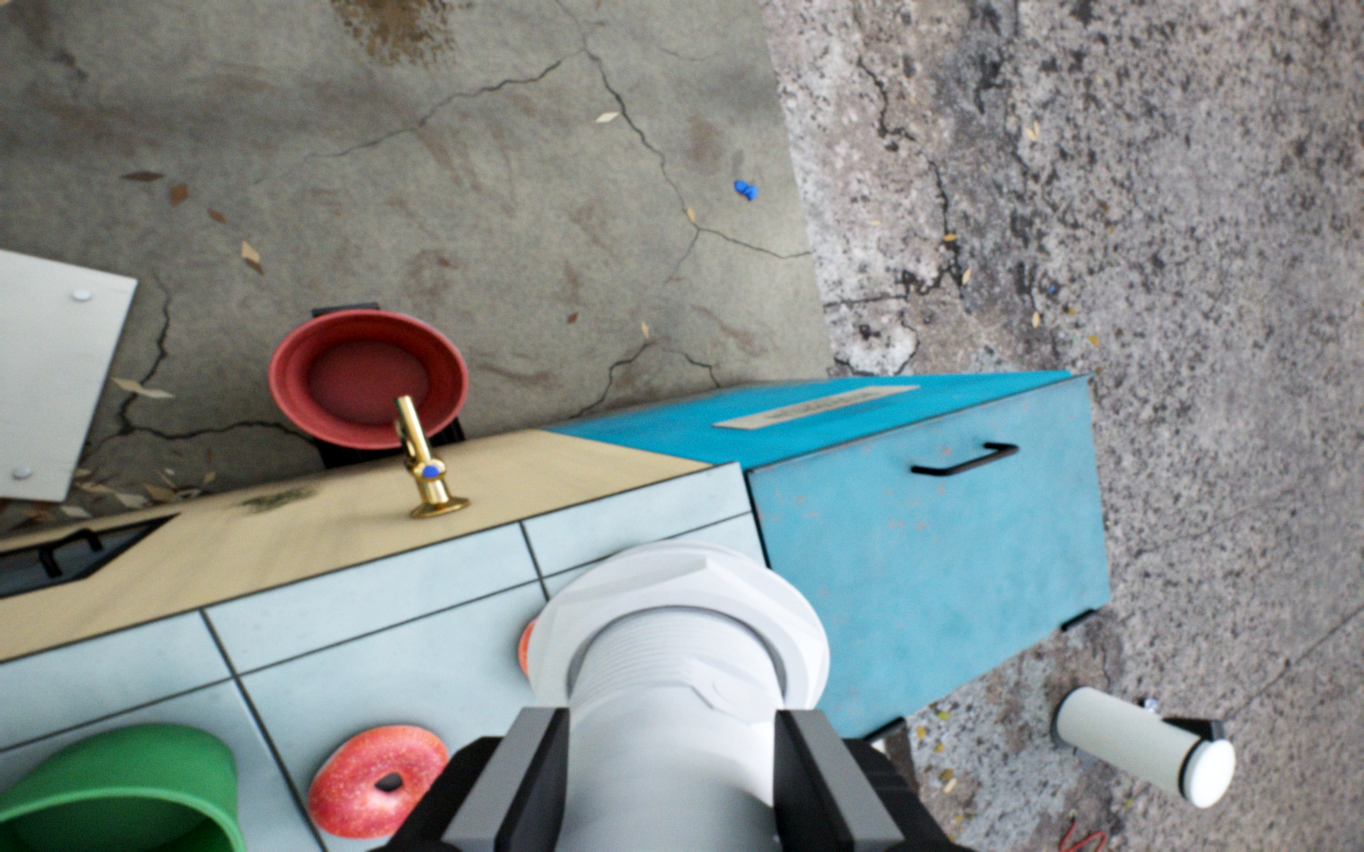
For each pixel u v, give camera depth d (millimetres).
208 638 389
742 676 130
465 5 1135
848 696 671
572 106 1242
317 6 1033
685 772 96
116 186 940
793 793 82
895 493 675
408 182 1120
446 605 454
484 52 1158
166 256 975
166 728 375
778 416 838
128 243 952
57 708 358
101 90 921
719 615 155
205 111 979
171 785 319
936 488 704
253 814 409
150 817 380
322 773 410
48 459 925
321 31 1039
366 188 1091
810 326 1570
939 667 736
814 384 1187
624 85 1287
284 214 1040
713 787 93
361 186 1087
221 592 449
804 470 613
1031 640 817
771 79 1448
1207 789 1911
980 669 773
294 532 615
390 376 1129
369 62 1075
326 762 417
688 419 979
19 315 895
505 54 1175
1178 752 1937
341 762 411
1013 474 766
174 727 379
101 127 926
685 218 1381
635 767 98
